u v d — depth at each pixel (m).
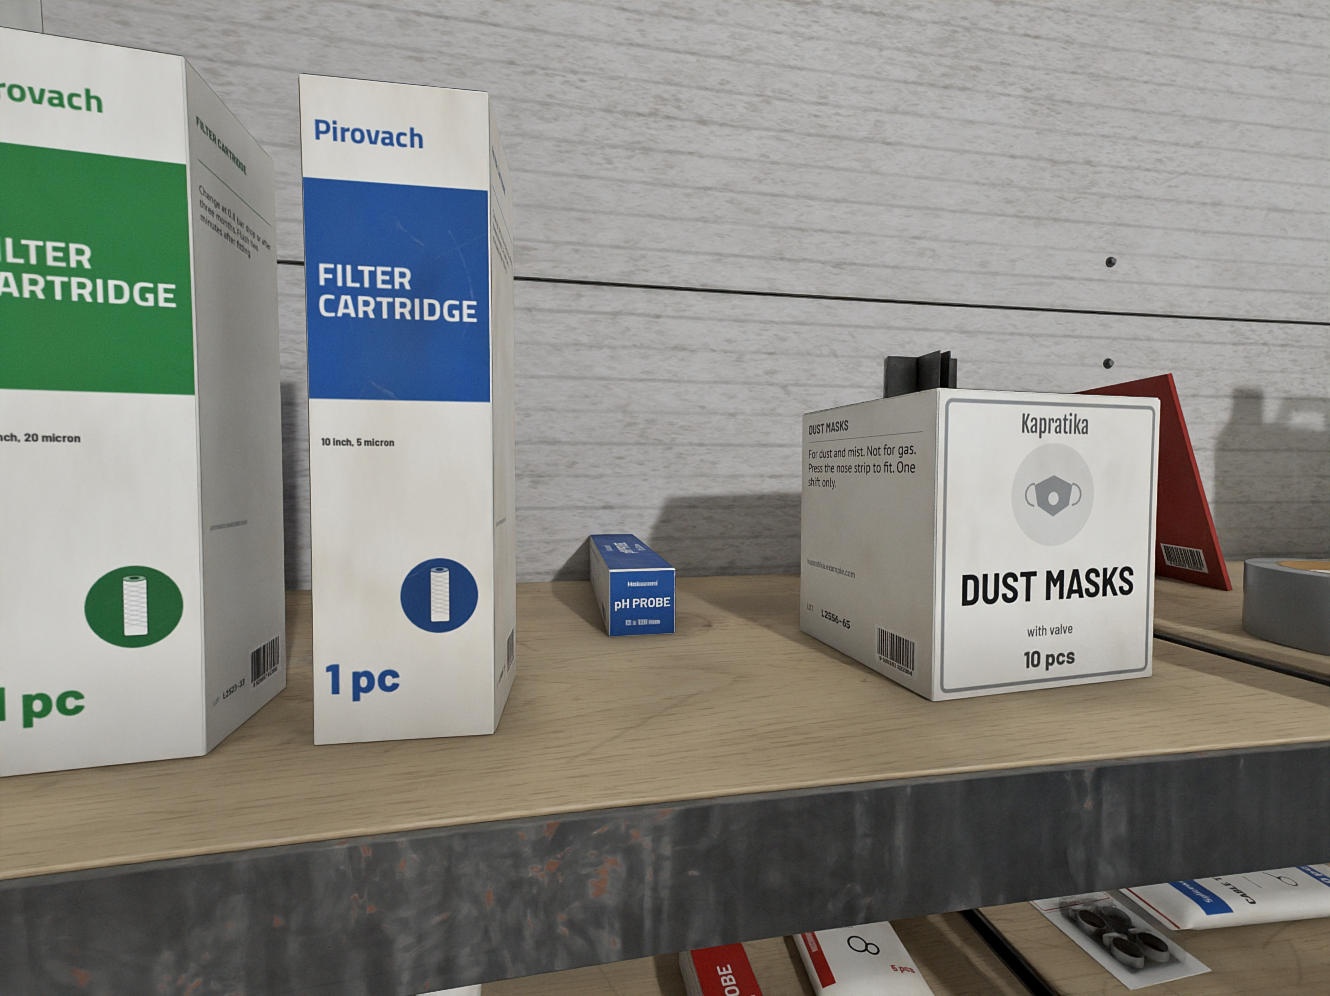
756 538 0.613
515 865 0.178
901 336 0.635
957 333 0.647
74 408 0.206
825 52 0.607
